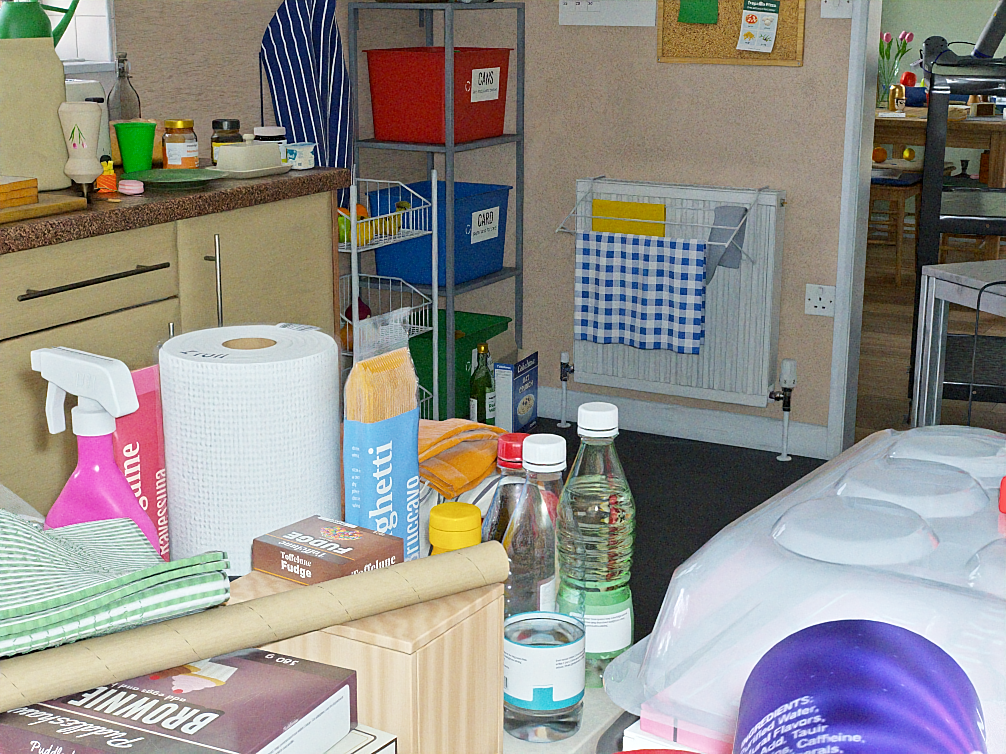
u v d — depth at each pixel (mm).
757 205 4149
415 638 980
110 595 895
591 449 4401
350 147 4175
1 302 2469
